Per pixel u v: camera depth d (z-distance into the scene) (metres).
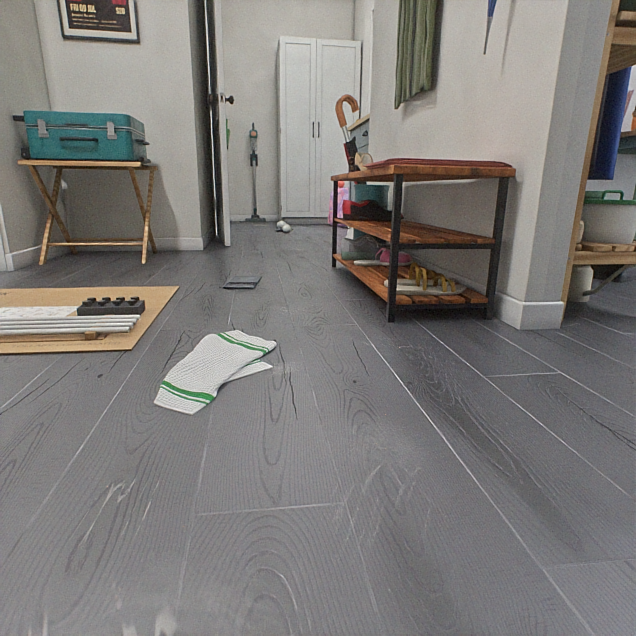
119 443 0.704
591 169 2.532
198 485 0.609
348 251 2.122
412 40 1.996
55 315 1.381
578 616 0.425
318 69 4.887
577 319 1.444
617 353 1.136
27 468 0.637
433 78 1.912
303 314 1.457
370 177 1.598
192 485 0.607
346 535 0.522
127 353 1.090
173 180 2.814
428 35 1.809
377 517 0.552
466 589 0.451
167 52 2.610
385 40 2.576
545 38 1.177
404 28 2.089
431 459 0.674
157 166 2.777
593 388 0.928
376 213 2.065
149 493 0.589
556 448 0.706
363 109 4.956
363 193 2.384
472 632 0.407
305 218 5.387
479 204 1.555
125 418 0.781
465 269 1.676
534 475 0.637
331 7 5.185
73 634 0.401
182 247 2.931
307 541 0.512
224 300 1.625
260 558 0.487
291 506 0.570
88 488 0.597
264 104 5.382
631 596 0.446
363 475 0.635
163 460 0.662
